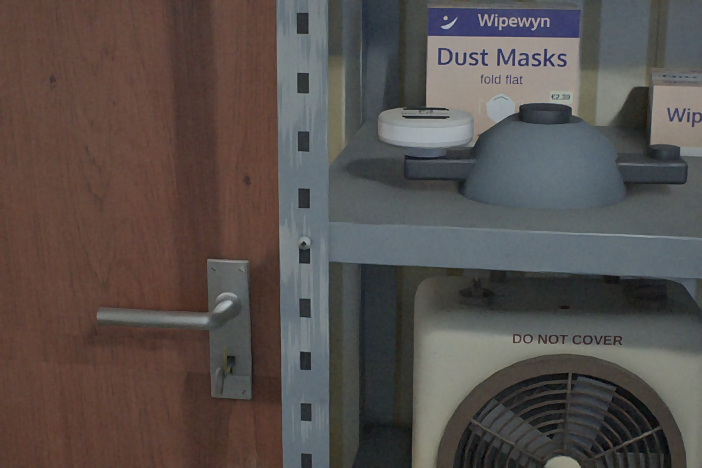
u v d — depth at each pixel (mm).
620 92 1227
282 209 851
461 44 1083
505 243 837
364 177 987
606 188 895
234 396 1200
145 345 1207
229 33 1111
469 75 1090
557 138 898
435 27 1081
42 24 1135
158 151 1151
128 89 1139
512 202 893
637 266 827
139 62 1131
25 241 1197
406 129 894
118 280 1192
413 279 1313
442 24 1080
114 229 1179
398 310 1325
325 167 839
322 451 896
